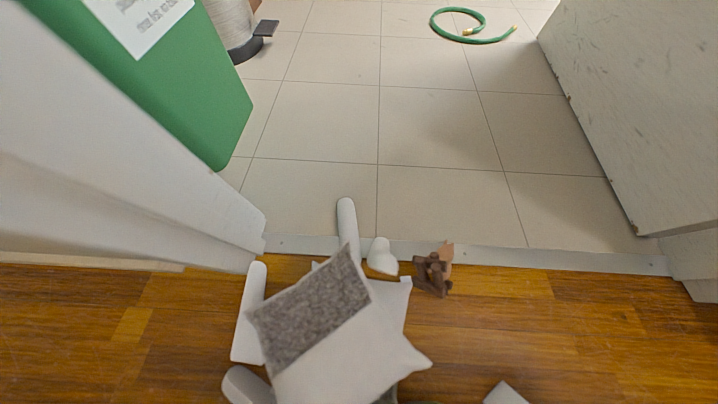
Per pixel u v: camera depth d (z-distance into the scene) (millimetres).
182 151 201
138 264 295
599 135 462
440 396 271
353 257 263
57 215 121
